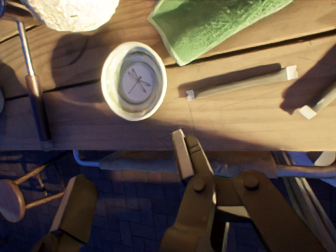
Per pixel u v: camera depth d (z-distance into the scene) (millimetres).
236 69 205
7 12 259
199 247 58
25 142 394
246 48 202
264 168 254
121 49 237
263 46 203
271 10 172
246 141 212
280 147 199
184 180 85
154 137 261
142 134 269
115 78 260
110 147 298
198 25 194
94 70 287
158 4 218
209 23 189
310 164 737
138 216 1344
